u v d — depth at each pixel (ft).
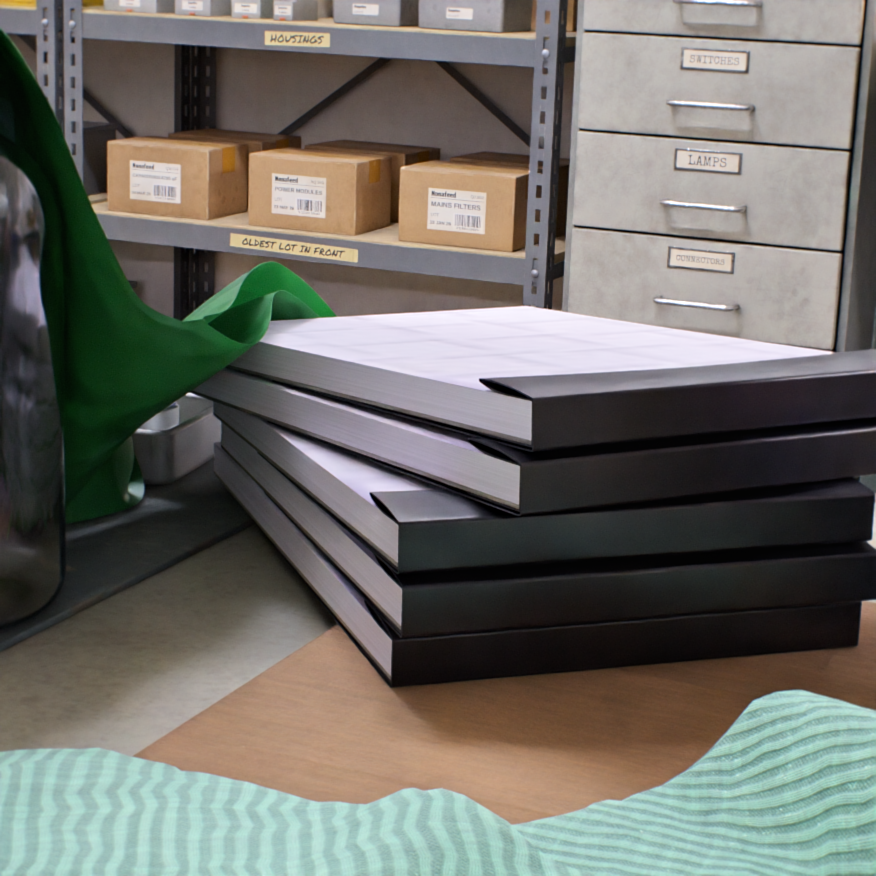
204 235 10.873
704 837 1.087
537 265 10.095
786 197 9.422
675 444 1.352
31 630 1.435
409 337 1.668
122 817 1.046
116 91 12.702
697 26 9.426
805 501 1.392
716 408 1.365
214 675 1.376
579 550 1.340
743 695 1.342
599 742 1.253
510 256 10.155
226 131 11.903
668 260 9.726
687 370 1.401
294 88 12.170
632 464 1.328
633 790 1.183
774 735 1.138
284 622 1.487
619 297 9.877
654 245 9.744
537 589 1.325
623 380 1.350
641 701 1.324
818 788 1.084
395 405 1.446
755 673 1.384
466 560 1.314
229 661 1.403
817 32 9.198
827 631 1.431
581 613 1.340
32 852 1.006
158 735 1.269
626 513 1.346
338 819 1.051
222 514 1.735
